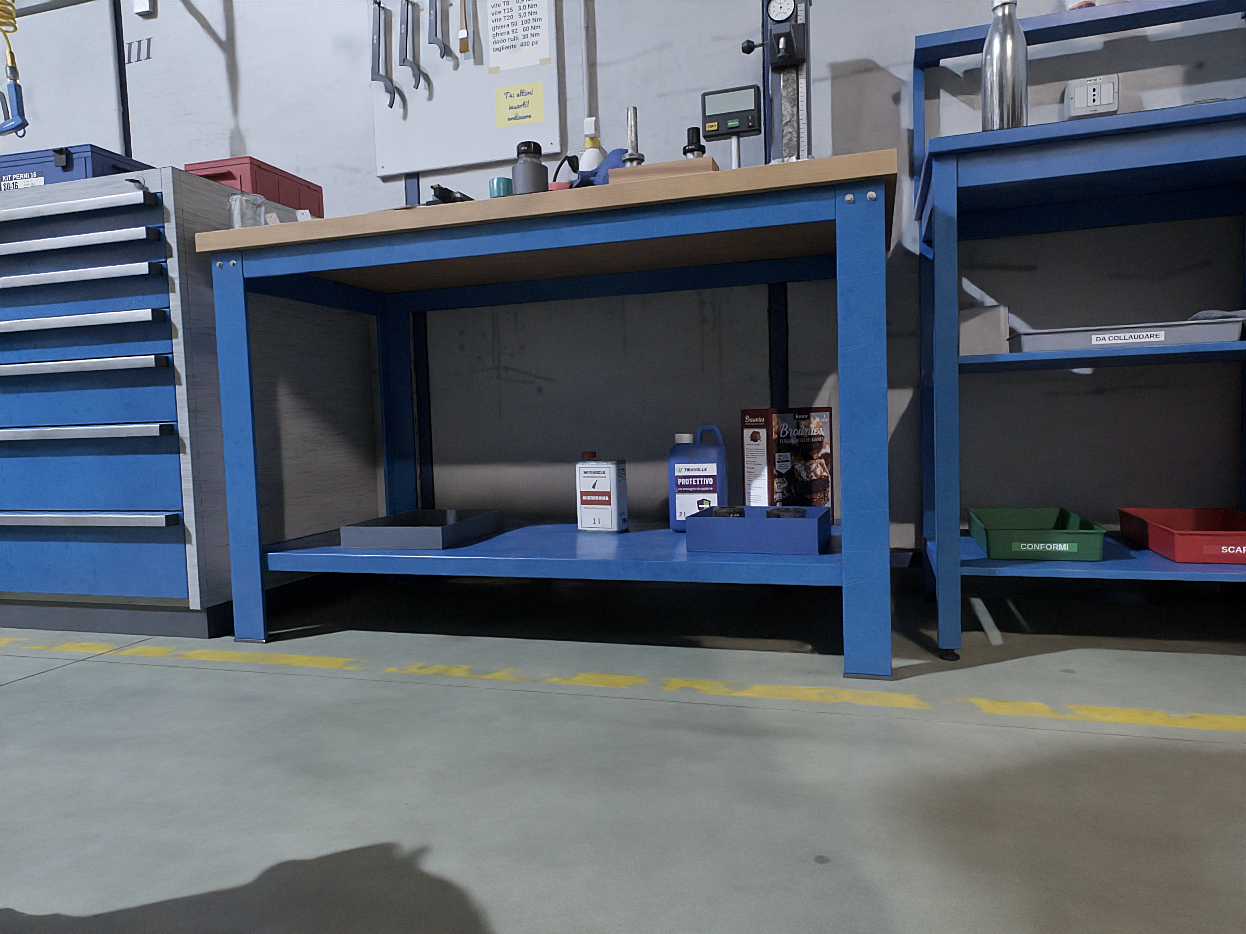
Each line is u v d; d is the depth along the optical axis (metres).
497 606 2.105
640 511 2.259
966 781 1.040
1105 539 1.780
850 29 2.021
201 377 1.854
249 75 2.537
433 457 2.437
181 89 2.614
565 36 2.235
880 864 0.858
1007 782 1.034
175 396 1.825
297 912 0.808
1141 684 1.376
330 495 2.282
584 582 2.375
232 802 1.051
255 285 1.907
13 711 1.432
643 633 1.795
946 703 1.314
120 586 1.905
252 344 2.007
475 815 0.992
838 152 2.048
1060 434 1.943
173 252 1.799
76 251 1.878
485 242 1.605
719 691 1.404
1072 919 0.758
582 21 2.191
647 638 1.754
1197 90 1.821
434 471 2.439
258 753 1.206
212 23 2.564
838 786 1.037
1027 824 0.930
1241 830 0.906
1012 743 1.152
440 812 1.003
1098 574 1.459
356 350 2.407
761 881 0.833
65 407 1.918
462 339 2.384
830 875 0.840
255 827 0.983
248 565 1.820
